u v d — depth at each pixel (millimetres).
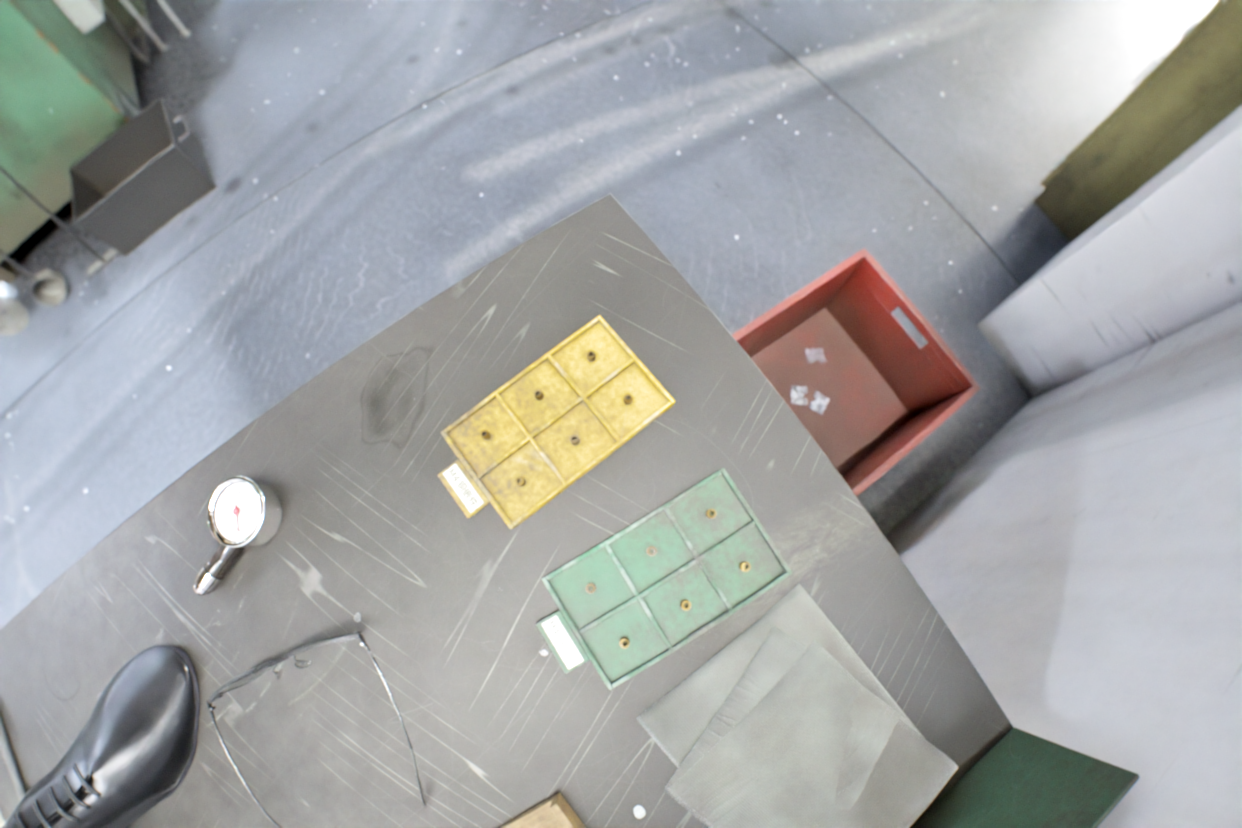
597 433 387
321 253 1356
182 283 1352
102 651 349
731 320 1278
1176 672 265
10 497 1192
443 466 386
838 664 340
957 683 338
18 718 329
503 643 354
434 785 328
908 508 1155
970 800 292
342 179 1421
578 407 392
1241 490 343
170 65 1639
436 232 1359
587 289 420
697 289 1300
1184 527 378
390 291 1317
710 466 383
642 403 392
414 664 351
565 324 413
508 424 389
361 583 365
